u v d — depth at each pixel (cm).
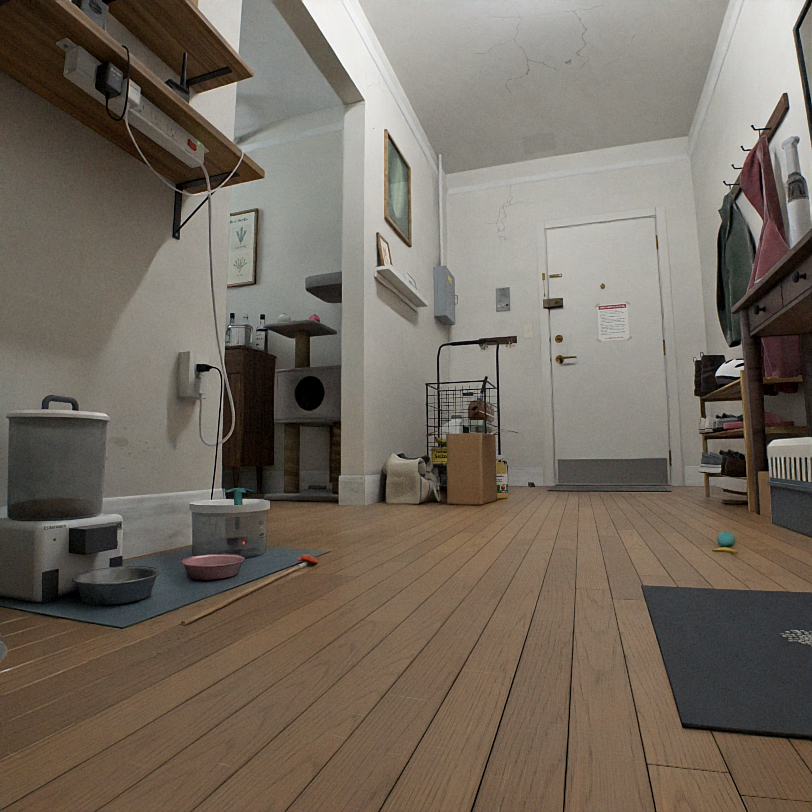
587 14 269.5
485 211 423.2
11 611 73.7
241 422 305.0
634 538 140.2
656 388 370.9
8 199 92.6
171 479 131.1
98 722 42.8
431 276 380.3
